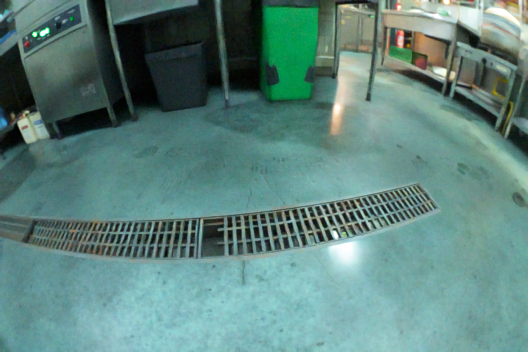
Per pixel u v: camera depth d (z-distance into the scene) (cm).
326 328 32.5
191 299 40.2
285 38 106.4
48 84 90.5
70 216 60.1
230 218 60.6
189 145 94.0
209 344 31.6
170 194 68.9
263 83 137.1
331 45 165.9
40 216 58.8
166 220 59.9
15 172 87.7
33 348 18.9
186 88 123.0
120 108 151.6
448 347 18.4
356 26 319.5
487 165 63.7
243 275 45.1
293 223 56.8
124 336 30.8
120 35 112.6
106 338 29.4
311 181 69.8
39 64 81.3
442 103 133.7
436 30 133.8
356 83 165.3
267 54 112.1
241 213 60.9
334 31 157.9
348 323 32.4
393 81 179.5
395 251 44.2
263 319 36.0
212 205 64.1
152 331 33.0
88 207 64.1
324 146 86.5
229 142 93.7
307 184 68.8
